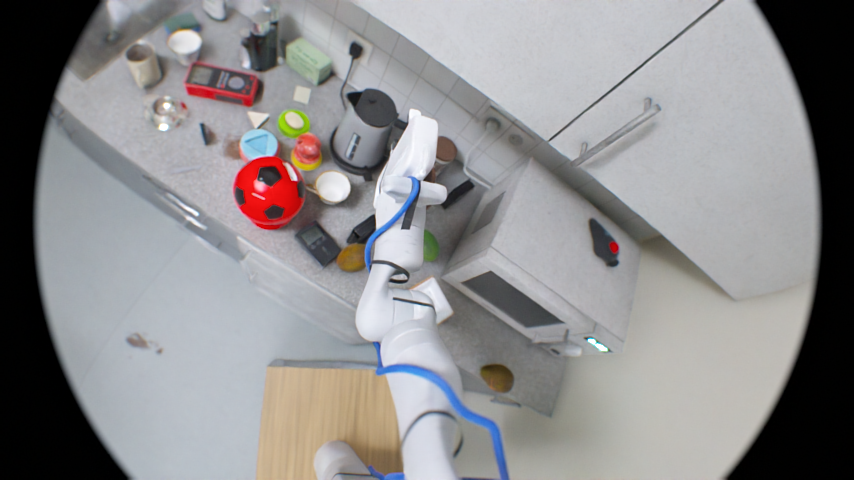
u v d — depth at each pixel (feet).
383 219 1.570
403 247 1.499
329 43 3.390
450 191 3.738
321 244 2.900
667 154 1.697
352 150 3.090
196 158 2.826
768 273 1.935
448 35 1.734
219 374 4.712
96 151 3.793
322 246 2.897
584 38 1.452
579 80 1.618
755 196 1.610
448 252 3.461
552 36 1.510
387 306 1.381
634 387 2.742
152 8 3.441
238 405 4.666
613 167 1.923
